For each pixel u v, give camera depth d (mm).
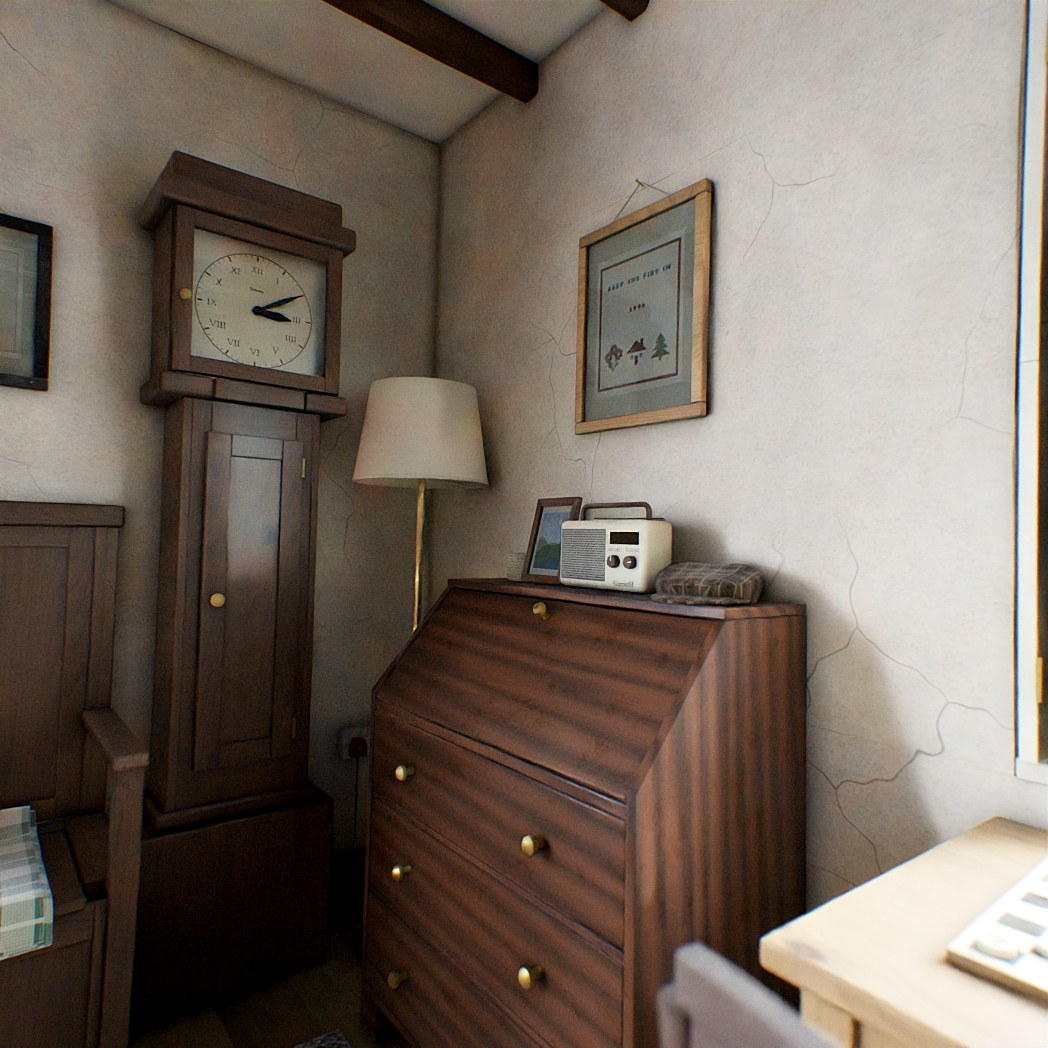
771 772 1235
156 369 1812
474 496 2199
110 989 1403
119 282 1862
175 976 1696
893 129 1230
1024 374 1021
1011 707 1061
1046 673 1023
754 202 1443
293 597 1885
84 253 1814
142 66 1898
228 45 1992
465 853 1372
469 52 1887
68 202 1795
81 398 1806
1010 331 1081
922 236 1186
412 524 2366
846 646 1260
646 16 1696
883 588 1215
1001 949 668
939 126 1174
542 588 1543
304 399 1894
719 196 1512
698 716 1119
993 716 1079
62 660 1740
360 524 2256
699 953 434
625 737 1130
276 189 1869
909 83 1214
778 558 1367
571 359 1866
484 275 2198
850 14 1303
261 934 1814
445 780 1436
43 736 1717
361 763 2252
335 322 1945
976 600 1102
